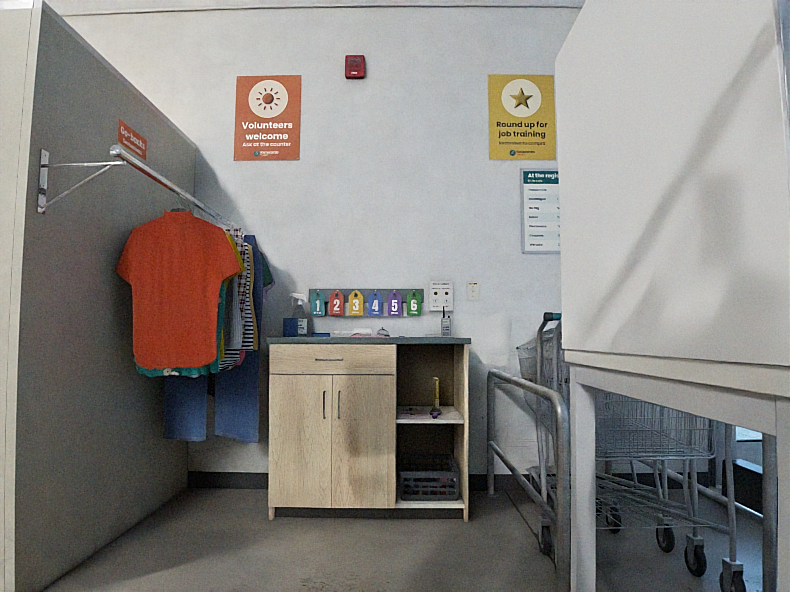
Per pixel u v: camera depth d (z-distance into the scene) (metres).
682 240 0.763
